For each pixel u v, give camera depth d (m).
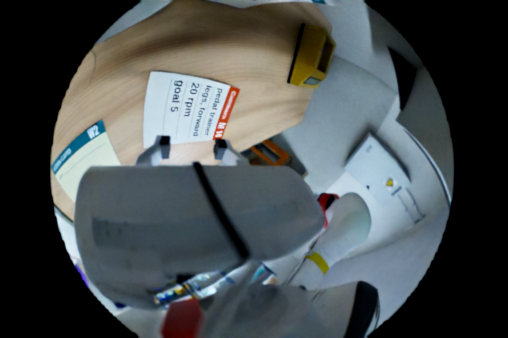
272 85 0.232
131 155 0.119
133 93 0.077
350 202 0.223
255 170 0.100
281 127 0.396
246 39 0.117
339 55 0.470
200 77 0.128
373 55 0.168
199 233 0.055
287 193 0.099
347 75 0.563
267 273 2.396
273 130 0.372
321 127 0.989
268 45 0.145
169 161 0.182
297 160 1.397
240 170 0.093
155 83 0.089
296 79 0.230
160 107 0.115
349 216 0.190
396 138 0.469
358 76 0.499
